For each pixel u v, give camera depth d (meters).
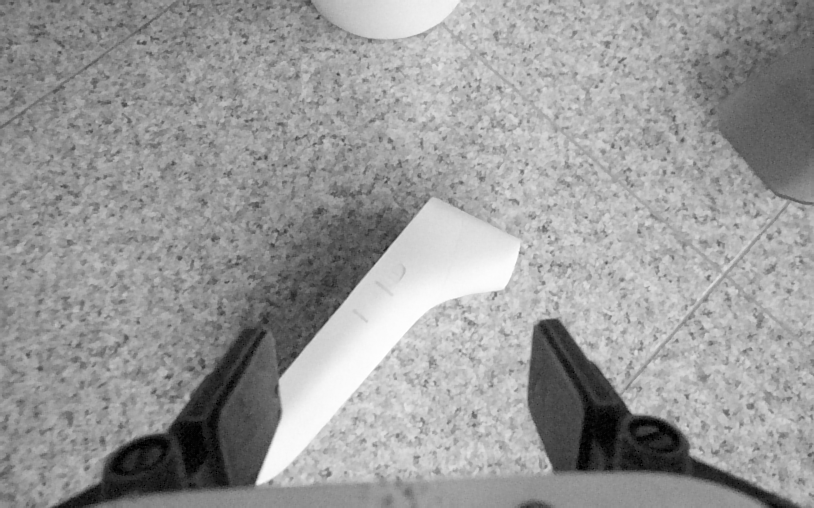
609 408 0.089
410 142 0.220
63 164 0.215
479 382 0.193
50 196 0.211
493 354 0.196
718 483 0.080
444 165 0.217
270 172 0.215
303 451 0.186
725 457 0.188
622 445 0.081
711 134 0.223
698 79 0.230
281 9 0.237
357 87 0.226
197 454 0.087
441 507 0.053
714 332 0.200
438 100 0.225
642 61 0.232
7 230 0.207
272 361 0.122
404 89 0.227
